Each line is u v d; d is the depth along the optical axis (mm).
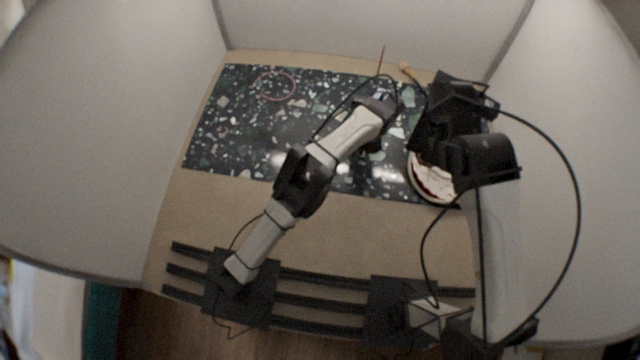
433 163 453
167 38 674
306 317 688
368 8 826
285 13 902
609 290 248
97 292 964
